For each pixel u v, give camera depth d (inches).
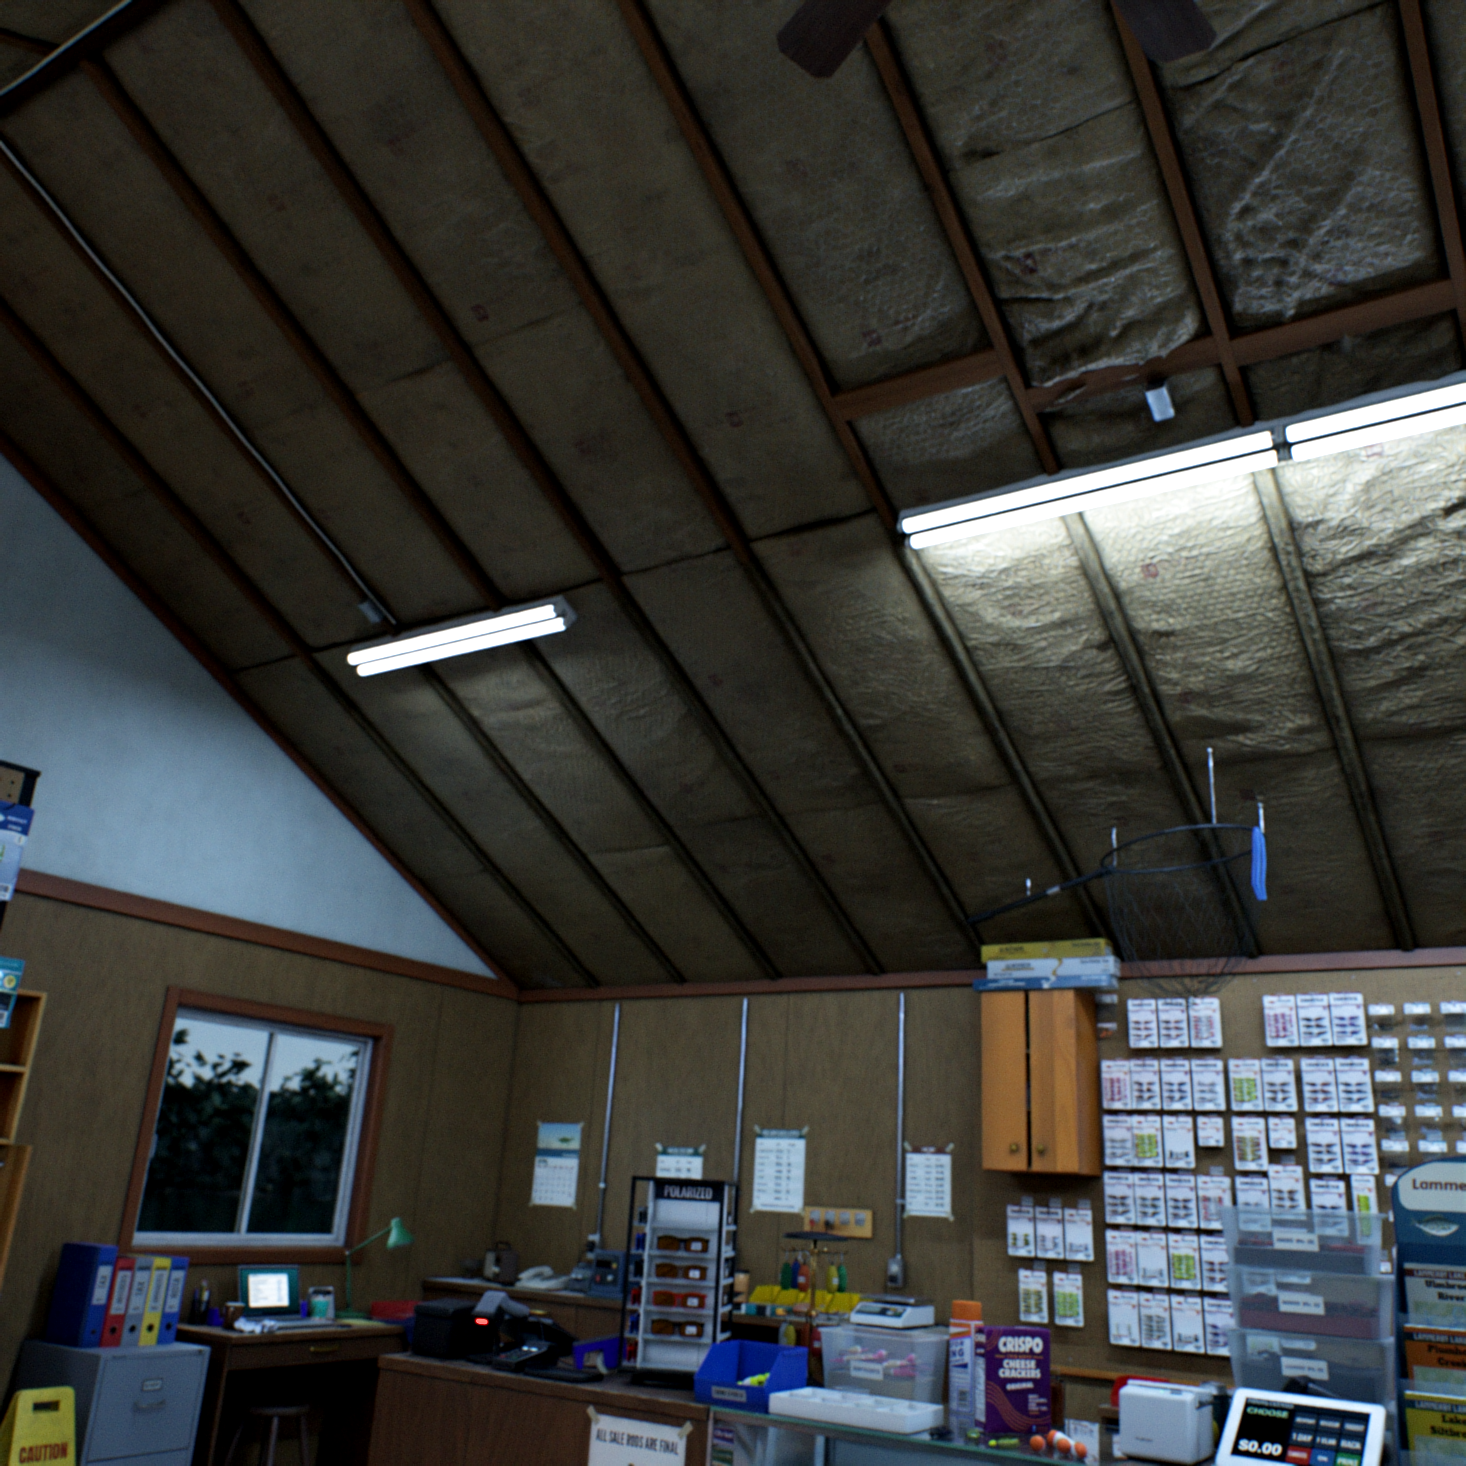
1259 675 178.28
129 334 195.79
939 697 198.80
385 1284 262.88
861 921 246.38
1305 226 136.15
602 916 271.84
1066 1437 109.40
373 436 195.49
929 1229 237.16
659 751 227.19
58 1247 210.29
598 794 241.92
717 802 232.94
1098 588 175.61
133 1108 223.91
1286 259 139.14
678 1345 133.81
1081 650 184.66
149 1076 227.11
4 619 216.80
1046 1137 218.40
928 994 251.23
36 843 216.18
